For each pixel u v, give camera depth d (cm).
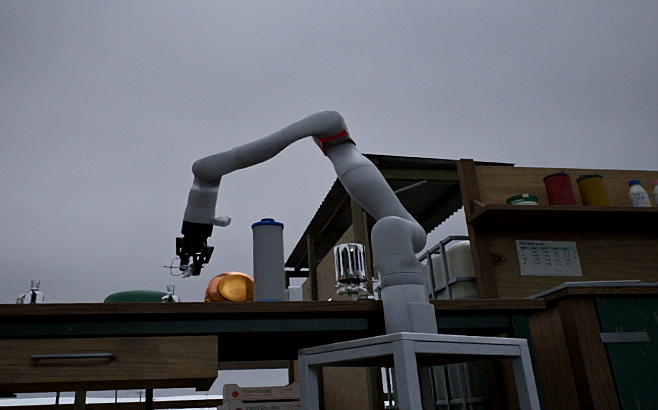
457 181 367.4
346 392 368.8
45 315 130.2
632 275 221.4
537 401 126.2
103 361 131.9
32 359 127.0
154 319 136.4
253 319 139.9
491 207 201.3
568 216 211.9
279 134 162.5
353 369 354.3
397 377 110.8
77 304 131.9
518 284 212.8
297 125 162.4
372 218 464.8
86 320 134.0
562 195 214.1
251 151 162.5
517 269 215.1
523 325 149.3
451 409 220.1
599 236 226.0
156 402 548.2
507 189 228.1
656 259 225.8
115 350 133.2
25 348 130.5
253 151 162.4
